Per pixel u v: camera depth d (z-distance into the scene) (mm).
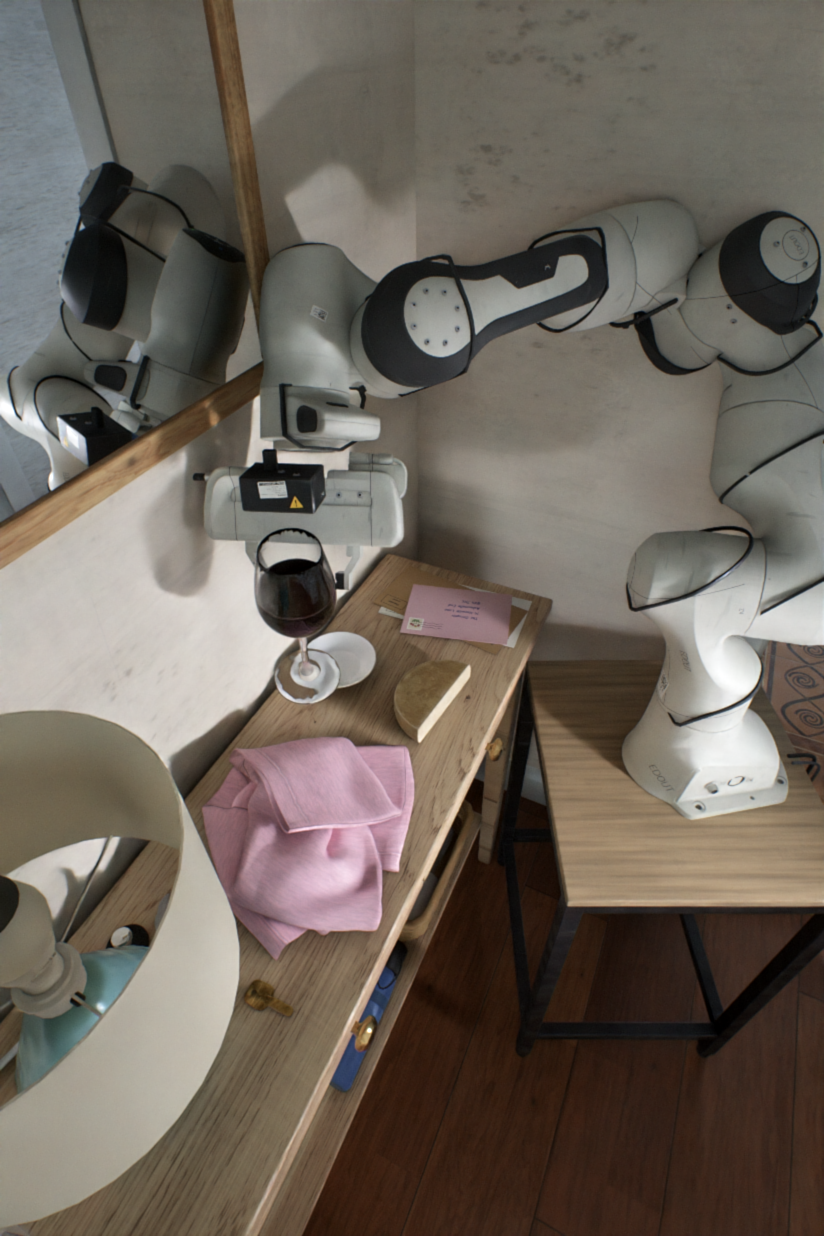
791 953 943
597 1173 1143
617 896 816
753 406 717
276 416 616
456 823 1426
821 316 804
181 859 372
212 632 778
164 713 739
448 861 1270
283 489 569
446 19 785
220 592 770
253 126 612
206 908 414
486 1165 1154
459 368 581
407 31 792
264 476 569
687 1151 1164
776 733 995
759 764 875
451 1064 1266
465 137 852
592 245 623
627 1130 1187
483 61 794
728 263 666
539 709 1037
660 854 856
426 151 882
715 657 753
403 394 661
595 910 833
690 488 1010
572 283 614
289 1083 581
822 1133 1179
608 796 920
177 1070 399
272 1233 966
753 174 750
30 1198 358
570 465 1074
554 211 860
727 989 1355
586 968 1388
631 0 705
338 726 872
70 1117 328
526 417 1056
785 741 984
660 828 883
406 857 735
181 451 647
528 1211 1109
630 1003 1338
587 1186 1131
